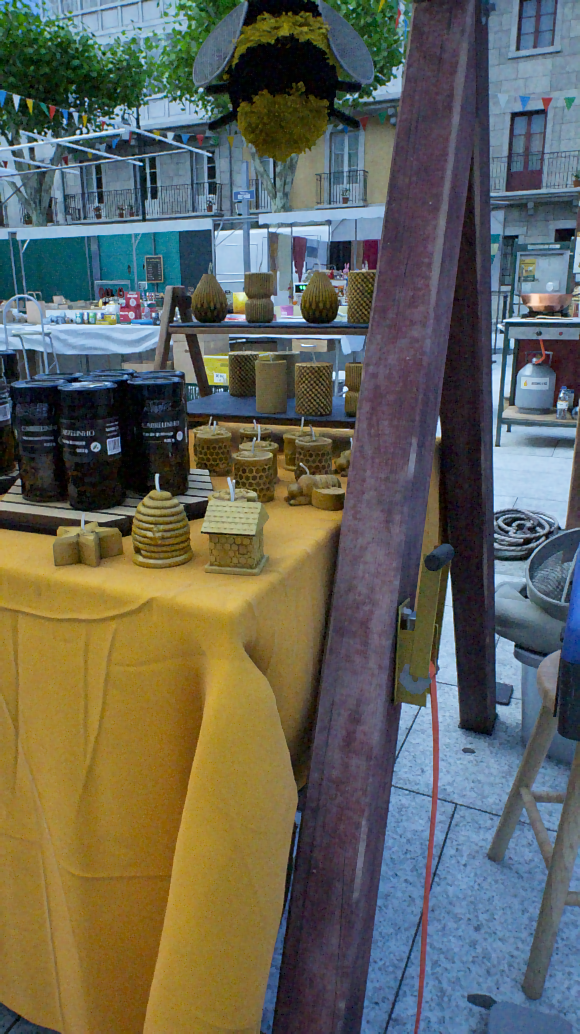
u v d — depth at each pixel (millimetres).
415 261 773
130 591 625
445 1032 1002
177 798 682
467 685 1590
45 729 704
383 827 772
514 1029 976
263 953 627
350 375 1088
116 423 778
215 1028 608
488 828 1384
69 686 673
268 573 657
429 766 1568
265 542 741
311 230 14513
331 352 6616
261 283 1168
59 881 754
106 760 683
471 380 1101
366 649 732
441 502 1325
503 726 1710
